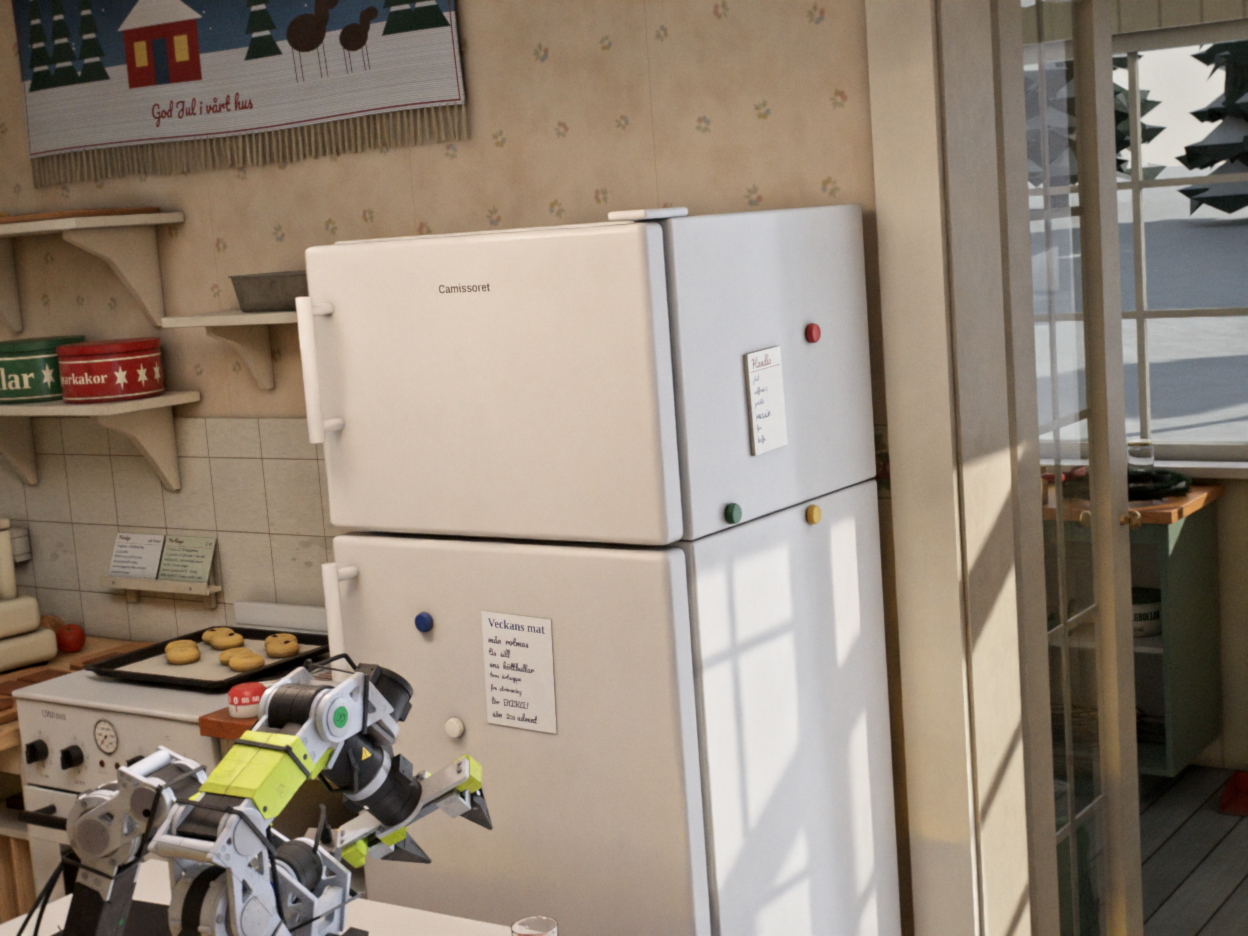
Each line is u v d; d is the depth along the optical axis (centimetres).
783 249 254.9
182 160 361.4
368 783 175.3
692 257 235.4
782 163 285.6
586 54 303.3
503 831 254.5
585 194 307.7
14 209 393.0
